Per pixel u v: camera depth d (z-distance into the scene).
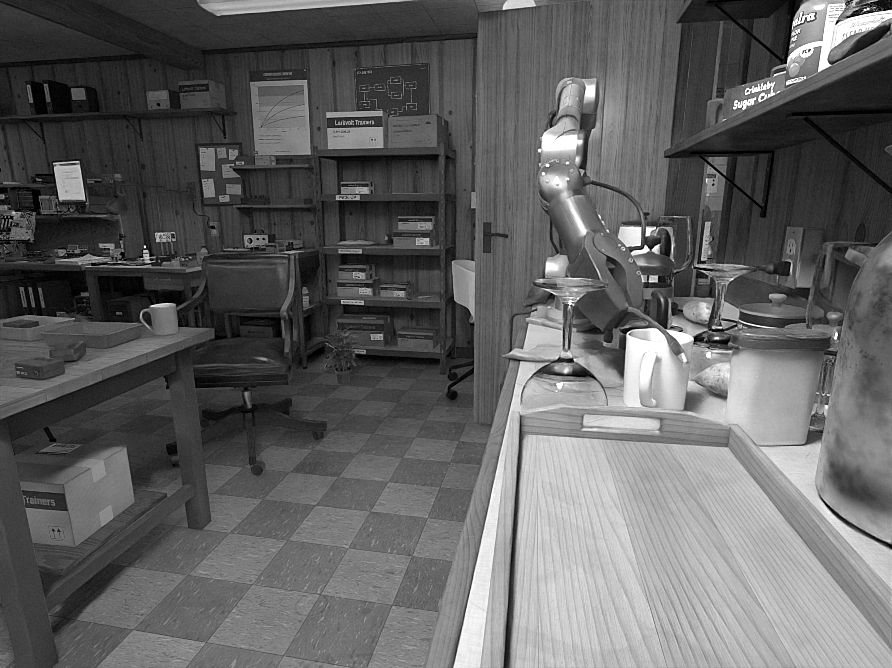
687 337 0.669
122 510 1.684
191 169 4.185
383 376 3.665
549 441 0.565
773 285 1.160
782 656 0.295
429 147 3.366
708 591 0.345
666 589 0.347
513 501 0.409
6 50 3.936
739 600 0.337
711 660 0.292
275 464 2.415
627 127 2.310
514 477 0.444
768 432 0.567
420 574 1.692
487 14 2.372
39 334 1.679
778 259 1.161
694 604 0.334
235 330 4.449
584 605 0.333
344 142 3.527
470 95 3.656
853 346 0.420
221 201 4.184
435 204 3.878
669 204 2.372
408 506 2.076
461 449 2.562
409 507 2.069
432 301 3.609
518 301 2.630
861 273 0.424
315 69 3.818
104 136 4.264
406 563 1.744
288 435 2.721
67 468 1.549
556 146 0.832
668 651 0.298
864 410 0.407
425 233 3.595
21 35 3.592
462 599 0.350
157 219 4.347
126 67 4.095
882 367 0.392
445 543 1.848
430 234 3.590
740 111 0.888
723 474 0.495
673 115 2.287
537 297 1.341
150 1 3.000
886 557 0.392
